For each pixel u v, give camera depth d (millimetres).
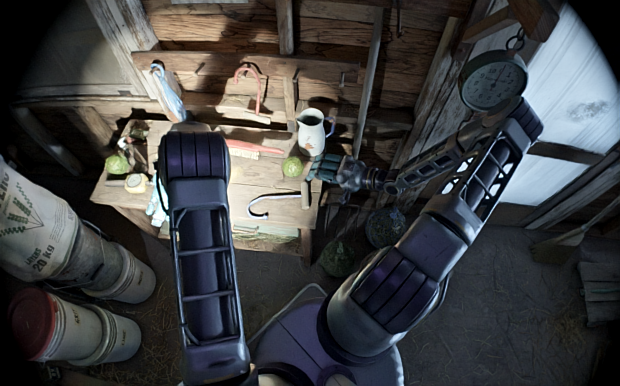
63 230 1044
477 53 918
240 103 1325
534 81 986
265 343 647
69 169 2053
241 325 412
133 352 1597
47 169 2171
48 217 974
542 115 1118
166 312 1736
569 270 1872
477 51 912
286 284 1830
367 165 1732
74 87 1266
